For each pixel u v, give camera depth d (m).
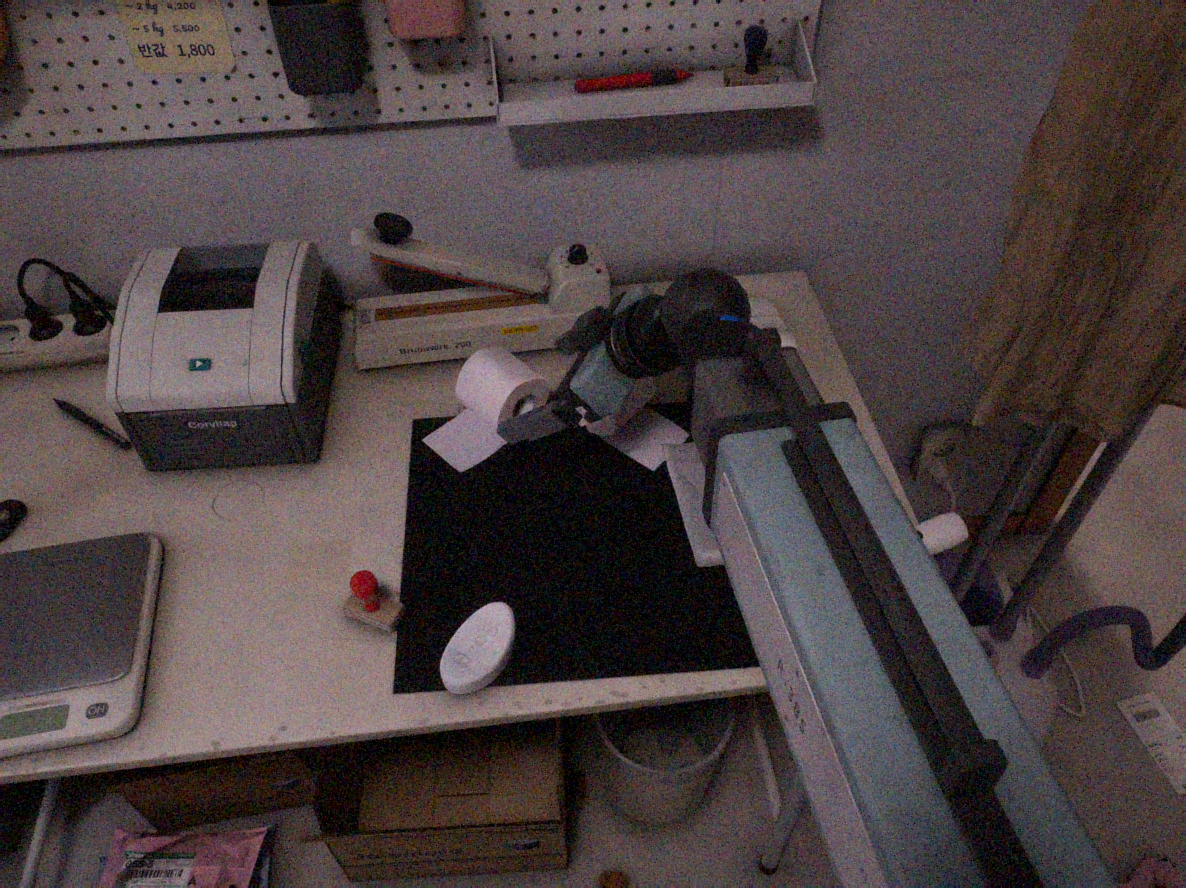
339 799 1.366
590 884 1.421
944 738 0.429
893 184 1.201
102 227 1.103
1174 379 0.958
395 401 1.095
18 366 1.126
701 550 0.928
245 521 0.976
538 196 1.147
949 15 1.039
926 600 0.489
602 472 1.017
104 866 1.423
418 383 1.116
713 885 1.419
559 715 0.840
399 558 0.943
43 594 0.885
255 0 0.935
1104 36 0.655
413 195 1.124
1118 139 0.712
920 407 1.543
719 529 0.613
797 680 0.486
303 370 0.990
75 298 1.095
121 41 0.929
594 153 1.112
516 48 0.985
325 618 0.896
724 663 0.860
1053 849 0.394
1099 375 0.934
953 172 1.198
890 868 0.394
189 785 1.370
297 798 1.480
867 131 1.137
